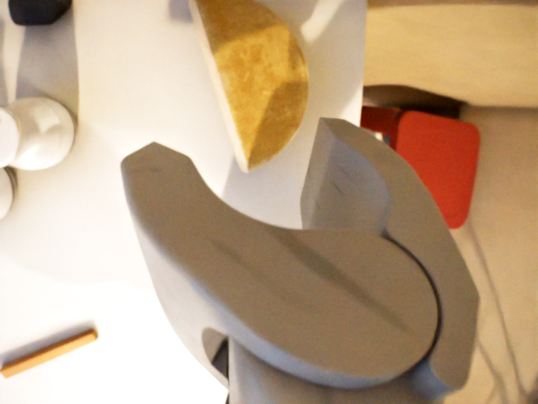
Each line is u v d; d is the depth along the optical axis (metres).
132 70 0.229
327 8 0.248
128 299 0.281
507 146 0.699
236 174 0.273
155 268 0.101
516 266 0.684
